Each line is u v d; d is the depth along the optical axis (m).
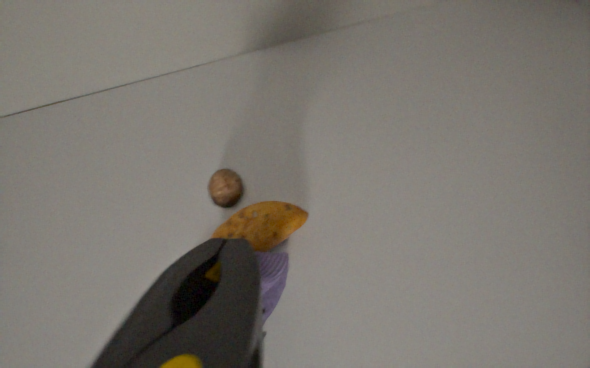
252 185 0.291
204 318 0.104
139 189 0.289
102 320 0.212
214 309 0.108
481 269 0.234
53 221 0.267
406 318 0.211
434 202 0.276
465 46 0.469
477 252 0.243
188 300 0.131
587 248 0.244
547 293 0.221
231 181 0.255
